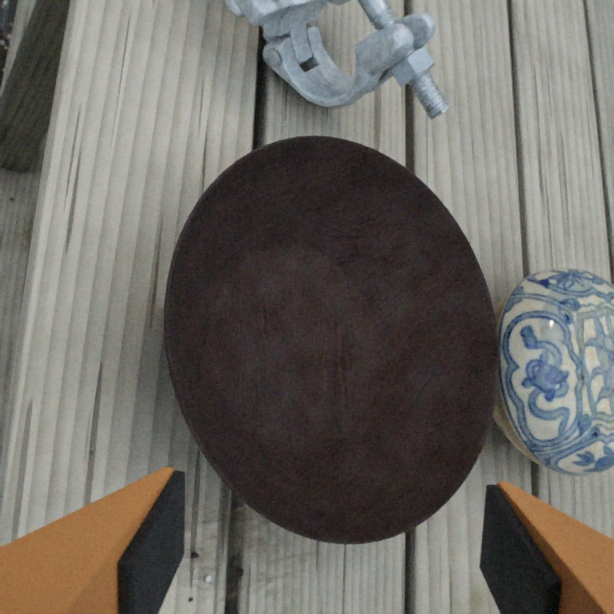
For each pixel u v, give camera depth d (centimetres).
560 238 47.0
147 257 29.4
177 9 32.8
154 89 31.2
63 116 28.5
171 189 30.7
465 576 36.0
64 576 7.1
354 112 38.1
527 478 40.3
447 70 43.6
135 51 31.0
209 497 28.8
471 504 37.3
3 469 25.2
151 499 9.7
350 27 39.3
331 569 31.5
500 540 10.0
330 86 34.7
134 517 8.9
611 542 8.6
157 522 9.3
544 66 50.3
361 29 39.8
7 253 79.1
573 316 34.1
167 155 30.9
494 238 42.9
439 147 41.6
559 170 48.6
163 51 31.9
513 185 45.1
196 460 28.8
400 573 33.7
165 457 28.1
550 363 33.1
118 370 27.7
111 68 30.2
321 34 37.9
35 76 60.7
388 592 33.0
